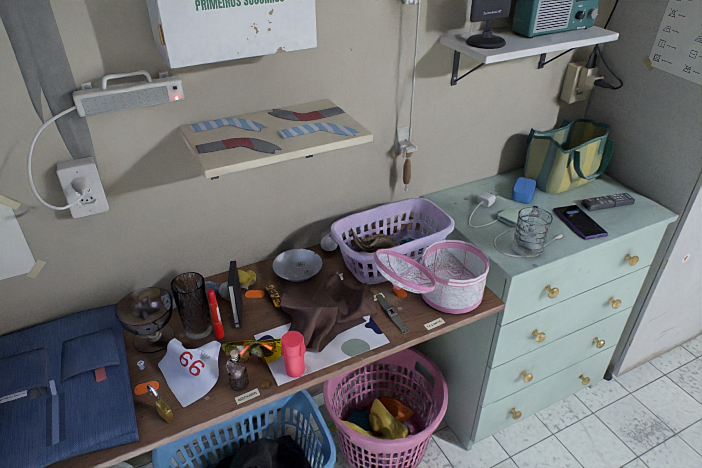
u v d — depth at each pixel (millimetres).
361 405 1971
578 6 1368
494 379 1608
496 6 1276
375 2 1253
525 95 1636
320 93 1312
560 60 1625
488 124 1628
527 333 1550
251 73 1206
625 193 1626
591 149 1634
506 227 1512
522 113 1671
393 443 1545
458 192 1669
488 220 1541
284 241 1506
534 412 1878
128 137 1155
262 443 1664
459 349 1699
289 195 1431
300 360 1125
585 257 1472
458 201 1625
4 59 979
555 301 1526
